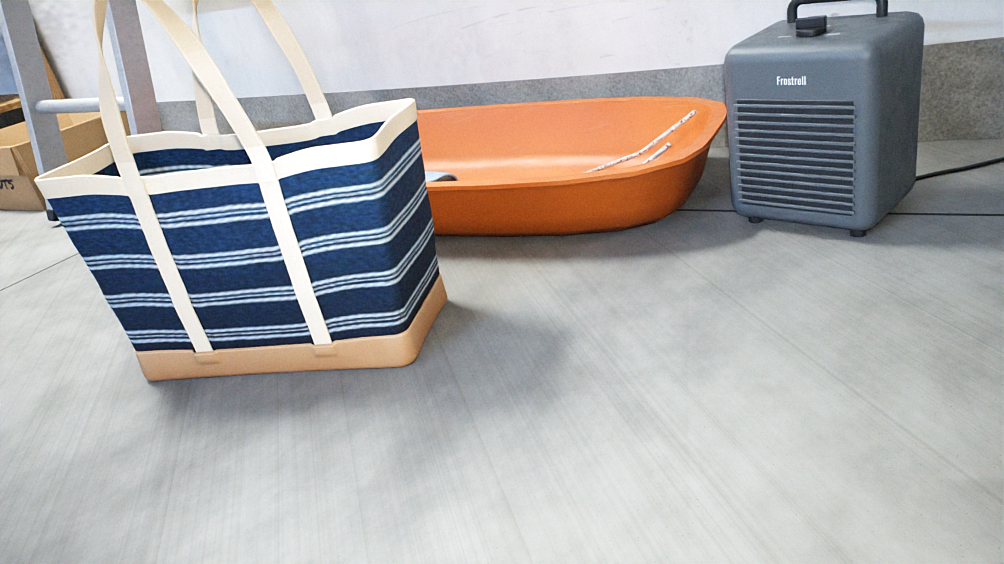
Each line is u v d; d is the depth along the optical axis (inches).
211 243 39.21
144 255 40.43
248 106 84.01
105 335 51.36
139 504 34.71
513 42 65.17
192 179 38.29
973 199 44.89
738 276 42.19
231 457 36.41
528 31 64.05
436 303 44.21
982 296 36.38
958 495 26.57
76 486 36.91
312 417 38.01
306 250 38.28
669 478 29.58
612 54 61.44
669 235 48.39
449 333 42.74
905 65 40.87
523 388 36.67
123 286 41.73
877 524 26.06
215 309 41.10
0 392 46.99
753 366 34.79
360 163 35.63
